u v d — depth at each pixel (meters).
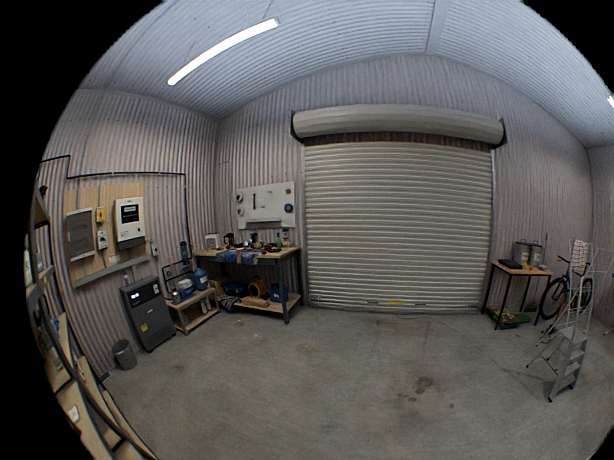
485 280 2.180
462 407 1.017
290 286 2.825
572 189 1.481
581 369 0.699
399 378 1.437
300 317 2.480
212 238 2.482
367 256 2.442
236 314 2.459
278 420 1.023
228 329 2.087
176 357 1.418
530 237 1.935
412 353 1.742
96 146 0.521
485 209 1.990
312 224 2.477
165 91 1.026
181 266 2.081
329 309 2.705
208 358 1.534
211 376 1.315
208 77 1.252
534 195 1.772
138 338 1.294
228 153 2.472
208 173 2.445
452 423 0.905
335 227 2.420
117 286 1.134
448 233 2.175
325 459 0.753
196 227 2.382
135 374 0.958
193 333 1.887
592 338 0.939
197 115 1.842
